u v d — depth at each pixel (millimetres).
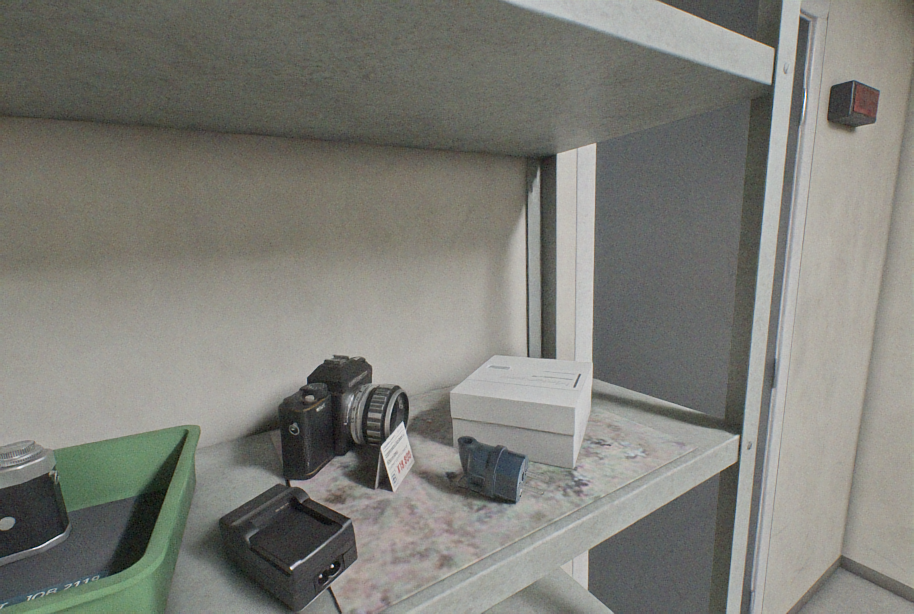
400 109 375
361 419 396
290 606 237
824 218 1222
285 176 464
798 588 1562
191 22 219
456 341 612
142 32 226
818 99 1099
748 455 431
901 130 1454
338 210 498
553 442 372
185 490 319
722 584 487
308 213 481
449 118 410
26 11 202
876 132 1338
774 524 1351
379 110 375
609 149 744
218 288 445
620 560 945
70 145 370
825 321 1336
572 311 729
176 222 418
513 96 356
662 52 283
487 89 336
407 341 570
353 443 423
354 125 418
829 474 1565
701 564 1156
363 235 518
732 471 460
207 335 446
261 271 464
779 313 1193
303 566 234
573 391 393
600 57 286
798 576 1543
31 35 224
